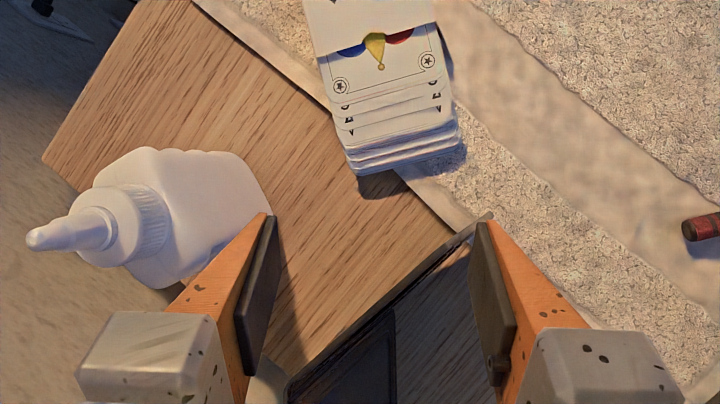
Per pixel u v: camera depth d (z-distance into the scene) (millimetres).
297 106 250
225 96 257
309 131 250
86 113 273
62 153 278
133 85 266
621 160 220
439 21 230
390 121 222
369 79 221
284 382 352
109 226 151
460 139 226
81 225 142
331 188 250
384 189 245
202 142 262
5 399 209
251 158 257
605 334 63
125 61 266
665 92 214
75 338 261
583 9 218
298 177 253
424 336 248
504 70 226
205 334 63
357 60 221
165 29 260
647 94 216
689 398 223
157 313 65
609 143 220
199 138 262
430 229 243
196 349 61
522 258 86
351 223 250
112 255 156
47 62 575
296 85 249
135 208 155
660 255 220
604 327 227
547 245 229
